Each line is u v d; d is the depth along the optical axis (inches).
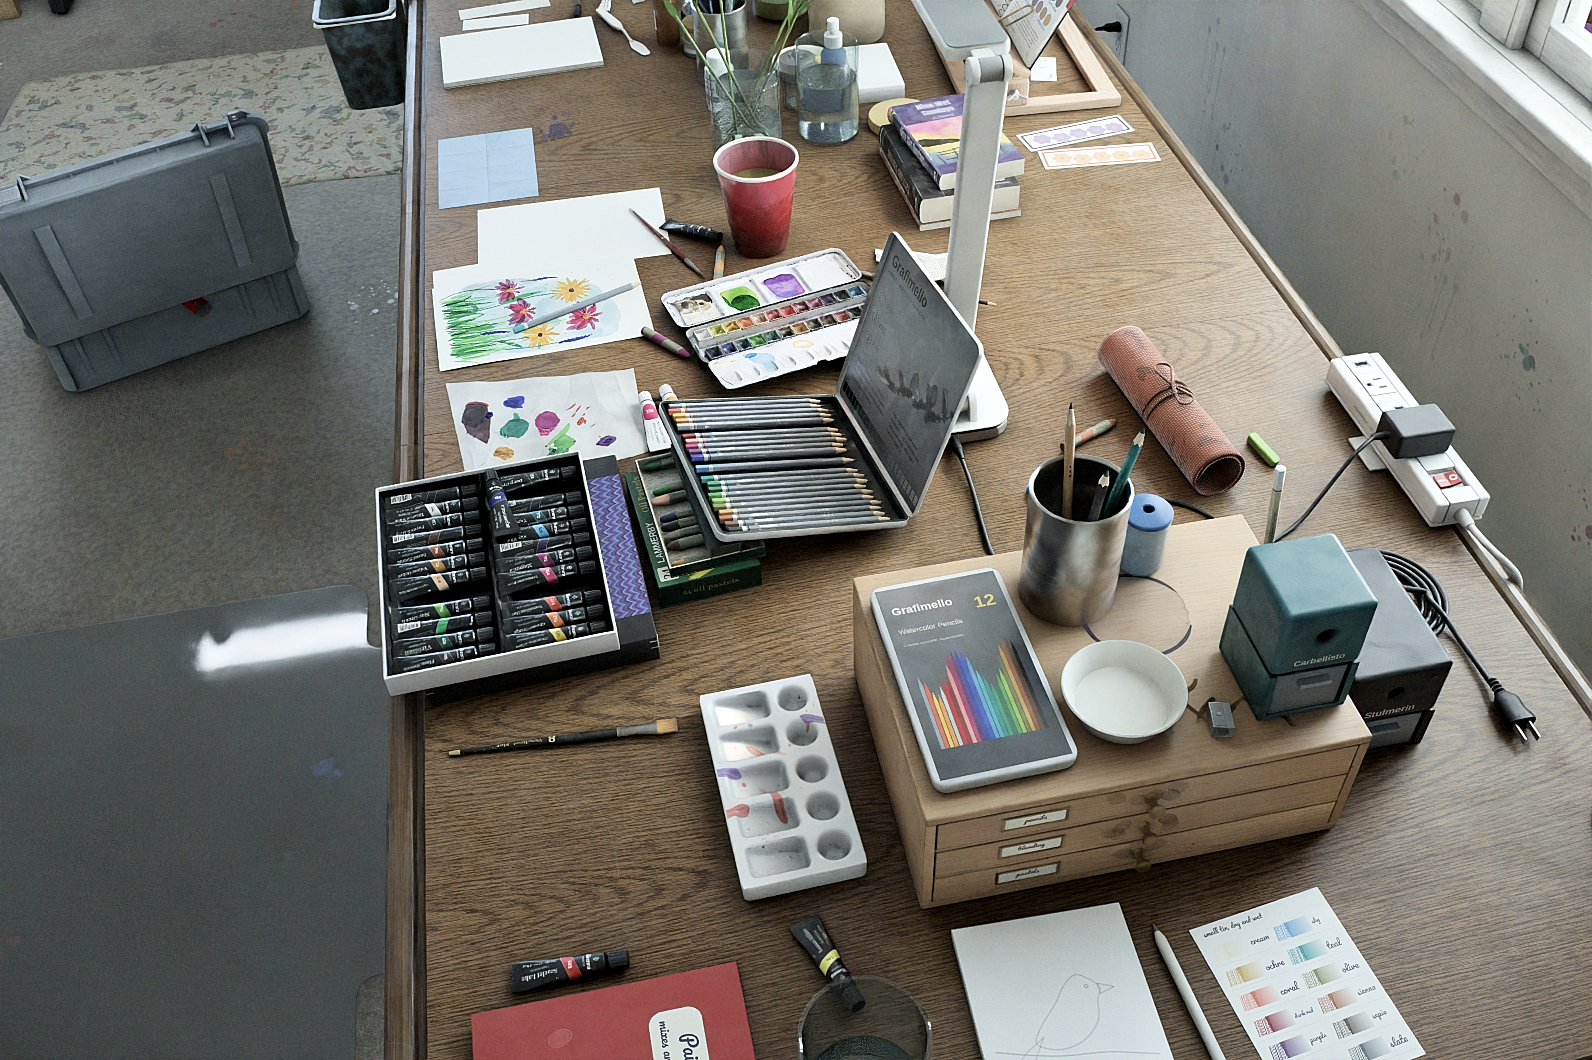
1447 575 50.02
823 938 40.52
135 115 141.07
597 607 47.90
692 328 61.00
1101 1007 38.65
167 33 154.63
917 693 40.46
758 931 41.03
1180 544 45.00
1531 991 38.74
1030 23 72.71
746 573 50.19
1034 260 64.73
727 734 45.19
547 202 69.70
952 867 39.89
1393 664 42.01
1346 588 37.49
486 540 50.42
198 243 100.92
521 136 74.46
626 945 40.85
